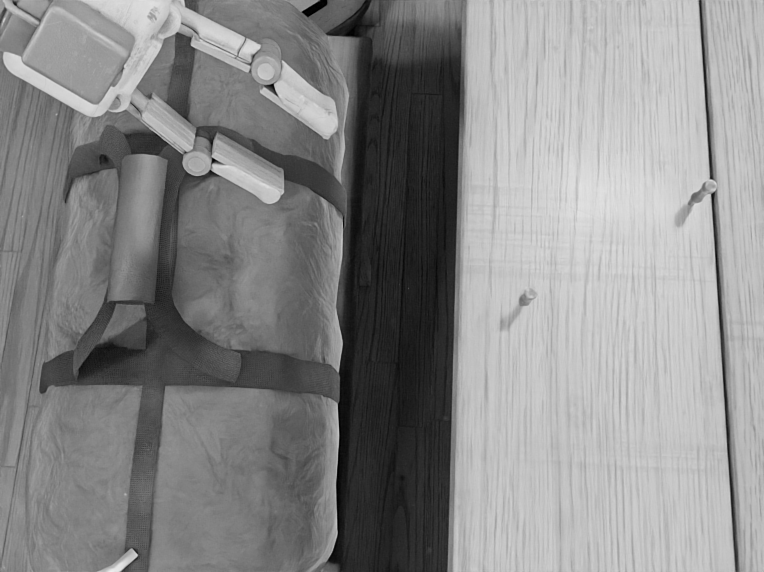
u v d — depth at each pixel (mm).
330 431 687
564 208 531
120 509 554
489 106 551
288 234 638
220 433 571
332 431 695
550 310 512
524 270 519
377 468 1224
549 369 502
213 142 401
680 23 567
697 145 542
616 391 498
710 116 549
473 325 510
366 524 1202
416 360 1267
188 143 386
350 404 809
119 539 549
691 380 500
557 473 485
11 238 1328
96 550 550
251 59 363
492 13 570
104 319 528
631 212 529
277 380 598
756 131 544
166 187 551
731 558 472
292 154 665
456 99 1388
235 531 564
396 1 1441
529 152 541
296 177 662
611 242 524
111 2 323
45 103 1393
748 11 569
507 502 481
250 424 582
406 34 1423
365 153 882
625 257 521
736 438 490
